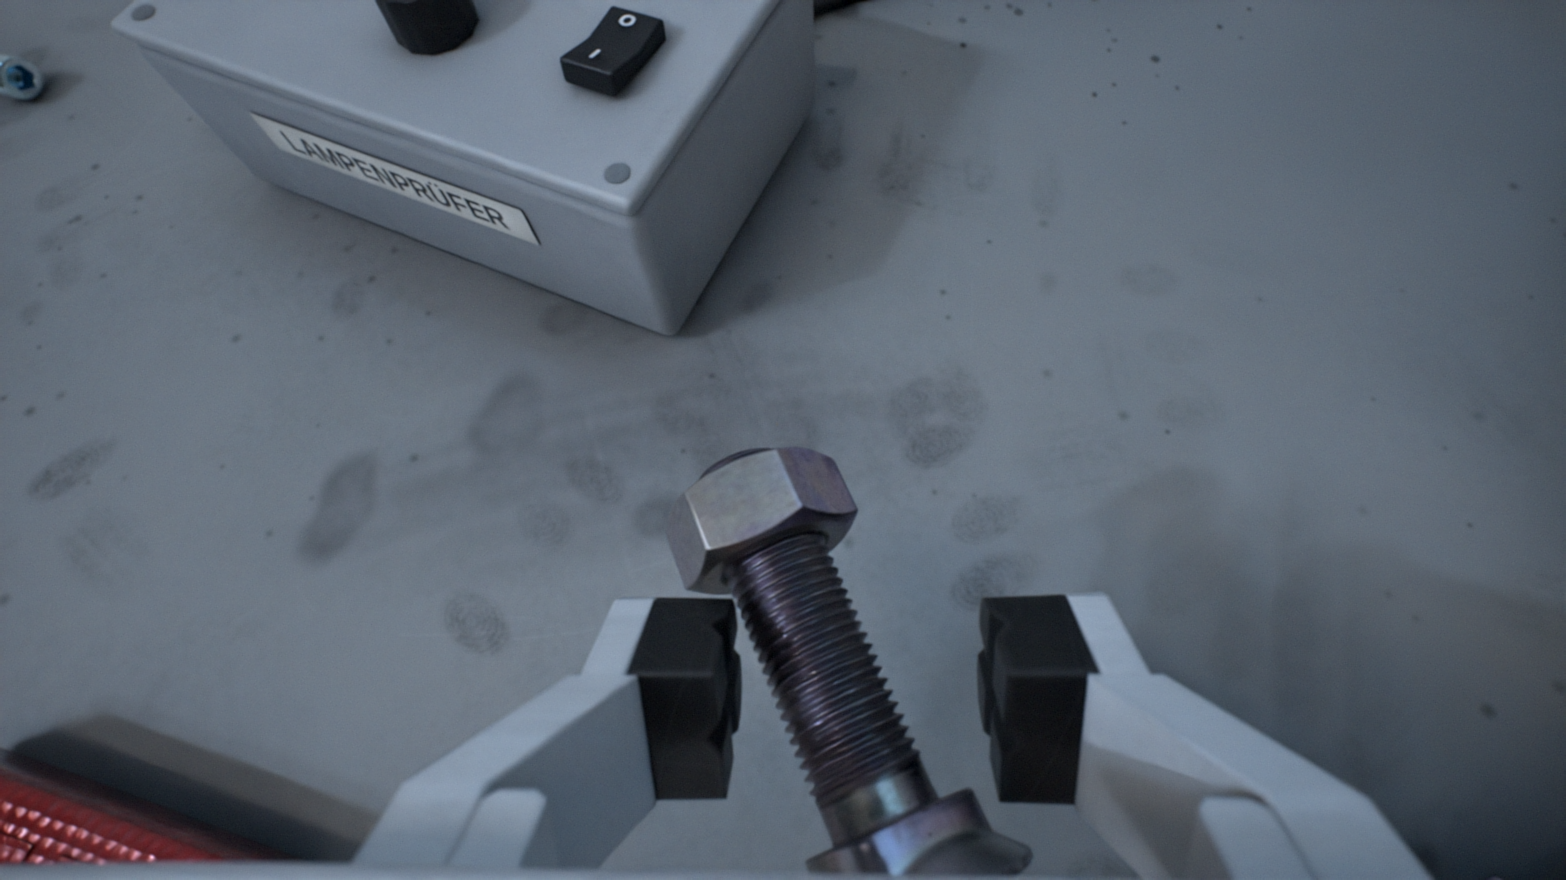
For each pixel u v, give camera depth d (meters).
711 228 0.224
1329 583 0.197
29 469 0.230
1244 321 0.229
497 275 0.251
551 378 0.234
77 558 0.218
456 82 0.198
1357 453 0.210
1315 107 0.262
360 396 0.235
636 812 0.090
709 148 0.204
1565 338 0.221
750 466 0.102
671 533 0.110
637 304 0.220
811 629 0.098
